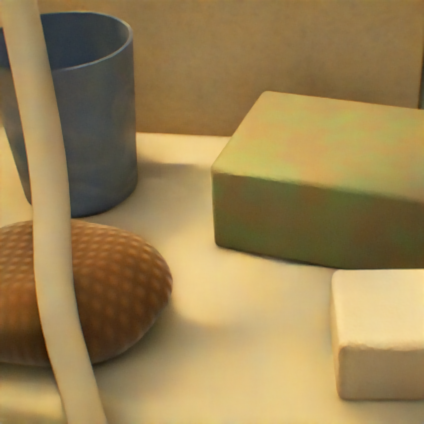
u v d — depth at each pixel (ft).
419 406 1.008
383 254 1.182
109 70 1.238
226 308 1.173
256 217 1.228
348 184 1.151
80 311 1.042
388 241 1.167
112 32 1.372
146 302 1.076
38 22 0.972
